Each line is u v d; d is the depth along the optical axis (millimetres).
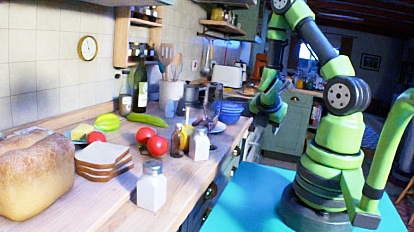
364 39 7038
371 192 307
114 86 1173
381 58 6980
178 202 541
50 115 842
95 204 464
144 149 789
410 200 2268
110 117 926
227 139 967
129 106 1118
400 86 6678
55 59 820
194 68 2080
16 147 392
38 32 729
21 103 719
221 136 994
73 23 862
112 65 1130
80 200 468
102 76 1079
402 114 246
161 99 1269
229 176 1178
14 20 637
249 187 654
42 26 738
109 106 1154
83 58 929
